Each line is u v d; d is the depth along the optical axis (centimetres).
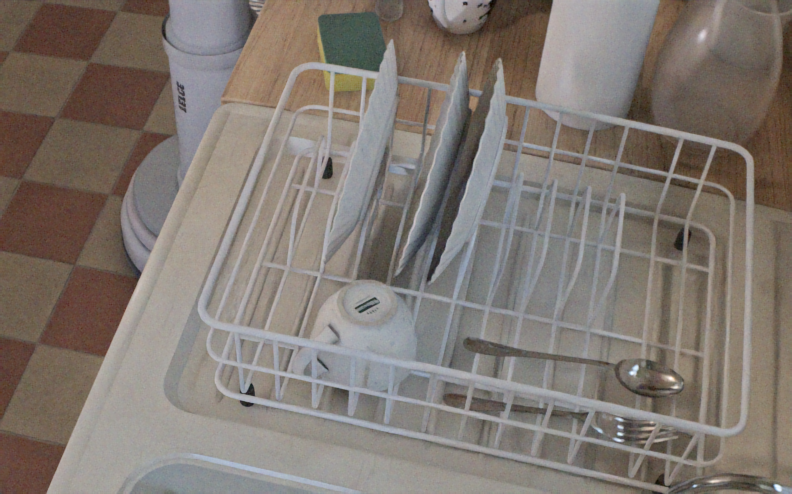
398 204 105.7
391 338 90.9
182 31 176.7
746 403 80.4
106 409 95.1
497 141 86.6
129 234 214.2
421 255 104.9
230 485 93.5
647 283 102.9
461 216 85.8
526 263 104.4
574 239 102.9
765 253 102.7
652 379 93.6
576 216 100.3
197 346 100.3
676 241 104.2
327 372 94.0
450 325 100.7
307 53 118.9
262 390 97.6
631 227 106.7
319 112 113.8
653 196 106.8
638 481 88.7
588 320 97.6
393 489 90.3
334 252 95.5
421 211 86.4
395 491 90.2
